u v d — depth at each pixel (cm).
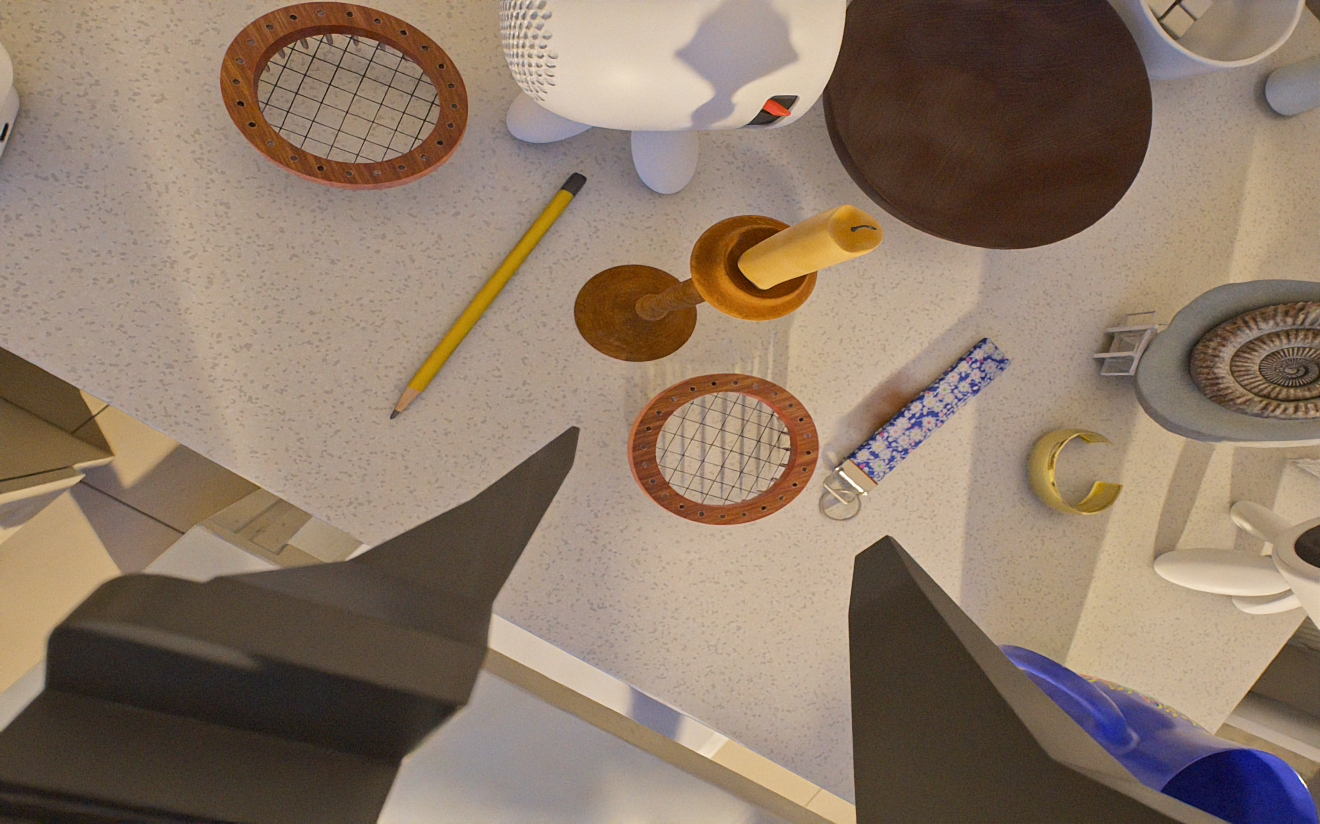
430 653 5.6
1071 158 38.5
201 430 30.3
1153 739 31.7
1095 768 9.9
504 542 9.0
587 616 35.1
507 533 9.2
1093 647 43.4
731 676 37.2
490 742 38.6
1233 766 34.0
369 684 5.2
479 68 32.6
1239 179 44.7
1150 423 43.8
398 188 31.9
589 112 24.5
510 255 32.8
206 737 5.9
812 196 37.2
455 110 29.7
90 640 5.1
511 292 33.4
